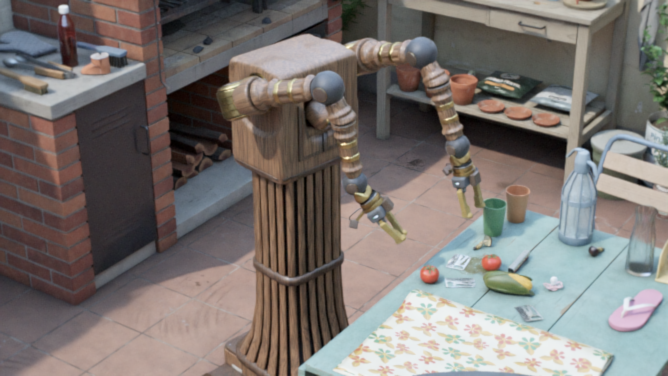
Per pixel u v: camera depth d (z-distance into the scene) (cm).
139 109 472.7
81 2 473.8
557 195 553.4
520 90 579.7
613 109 575.4
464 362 309.3
